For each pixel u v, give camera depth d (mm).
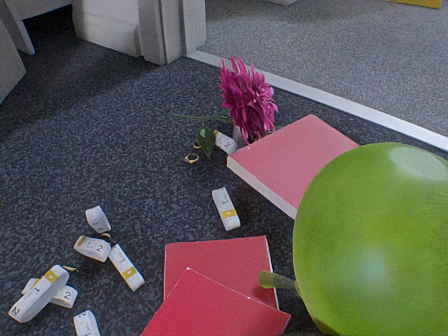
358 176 244
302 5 1047
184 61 723
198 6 720
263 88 526
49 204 407
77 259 354
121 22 709
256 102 502
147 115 572
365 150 261
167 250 365
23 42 726
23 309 271
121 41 730
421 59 820
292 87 659
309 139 498
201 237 403
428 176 232
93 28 763
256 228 421
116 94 616
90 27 768
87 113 566
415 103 662
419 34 952
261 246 383
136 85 642
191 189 458
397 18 1038
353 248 222
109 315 311
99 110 575
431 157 251
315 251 242
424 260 207
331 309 231
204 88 645
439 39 943
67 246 364
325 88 673
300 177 431
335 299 227
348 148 509
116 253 352
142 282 337
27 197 410
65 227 384
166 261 355
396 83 714
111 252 352
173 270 348
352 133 574
